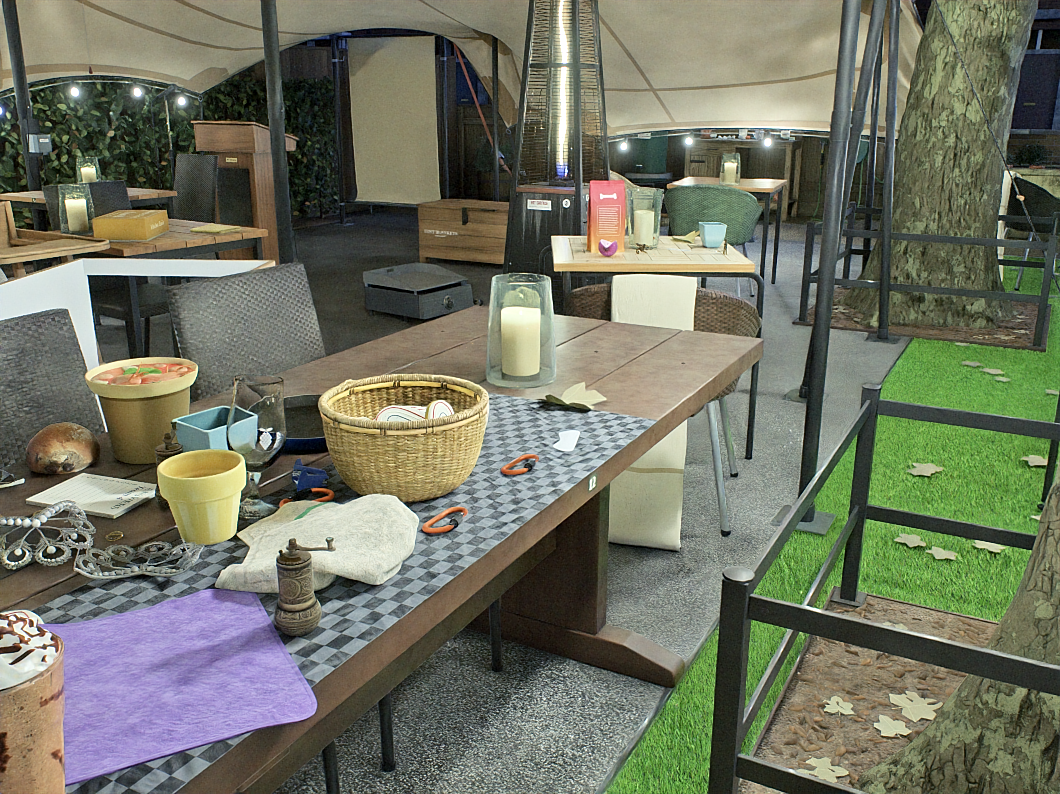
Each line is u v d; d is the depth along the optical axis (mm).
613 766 1967
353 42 9697
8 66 6650
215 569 1144
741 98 7555
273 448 1253
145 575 1129
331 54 10625
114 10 6813
